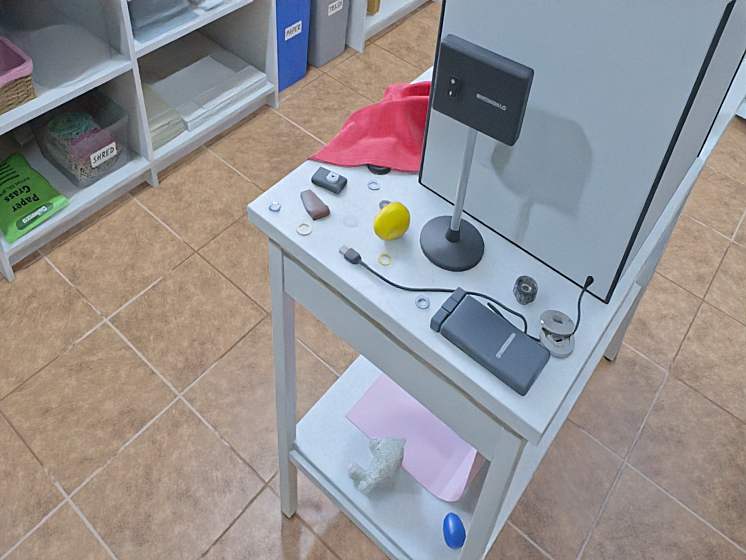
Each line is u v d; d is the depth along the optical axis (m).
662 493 1.574
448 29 0.817
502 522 1.213
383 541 1.191
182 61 2.419
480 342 0.769
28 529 1.409
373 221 0.917
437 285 0.846
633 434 1.676
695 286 2.043
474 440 0.846
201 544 1.415
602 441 1.656
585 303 0.845
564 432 1.665
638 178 0.736
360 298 0.833
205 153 2.292
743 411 1.748
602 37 0.691
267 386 1.688
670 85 0.666
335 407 1.347
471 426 0.837
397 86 1.083
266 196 0.934
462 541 1.151
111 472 1.506
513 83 0.706
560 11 0.709
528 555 1.452
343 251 0.864
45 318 1.777
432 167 0.944
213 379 1.690
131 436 1.568
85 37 1.937
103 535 1.412
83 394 1.633
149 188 2.151
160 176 2.194
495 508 0.878
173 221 2.059
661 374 1.808
